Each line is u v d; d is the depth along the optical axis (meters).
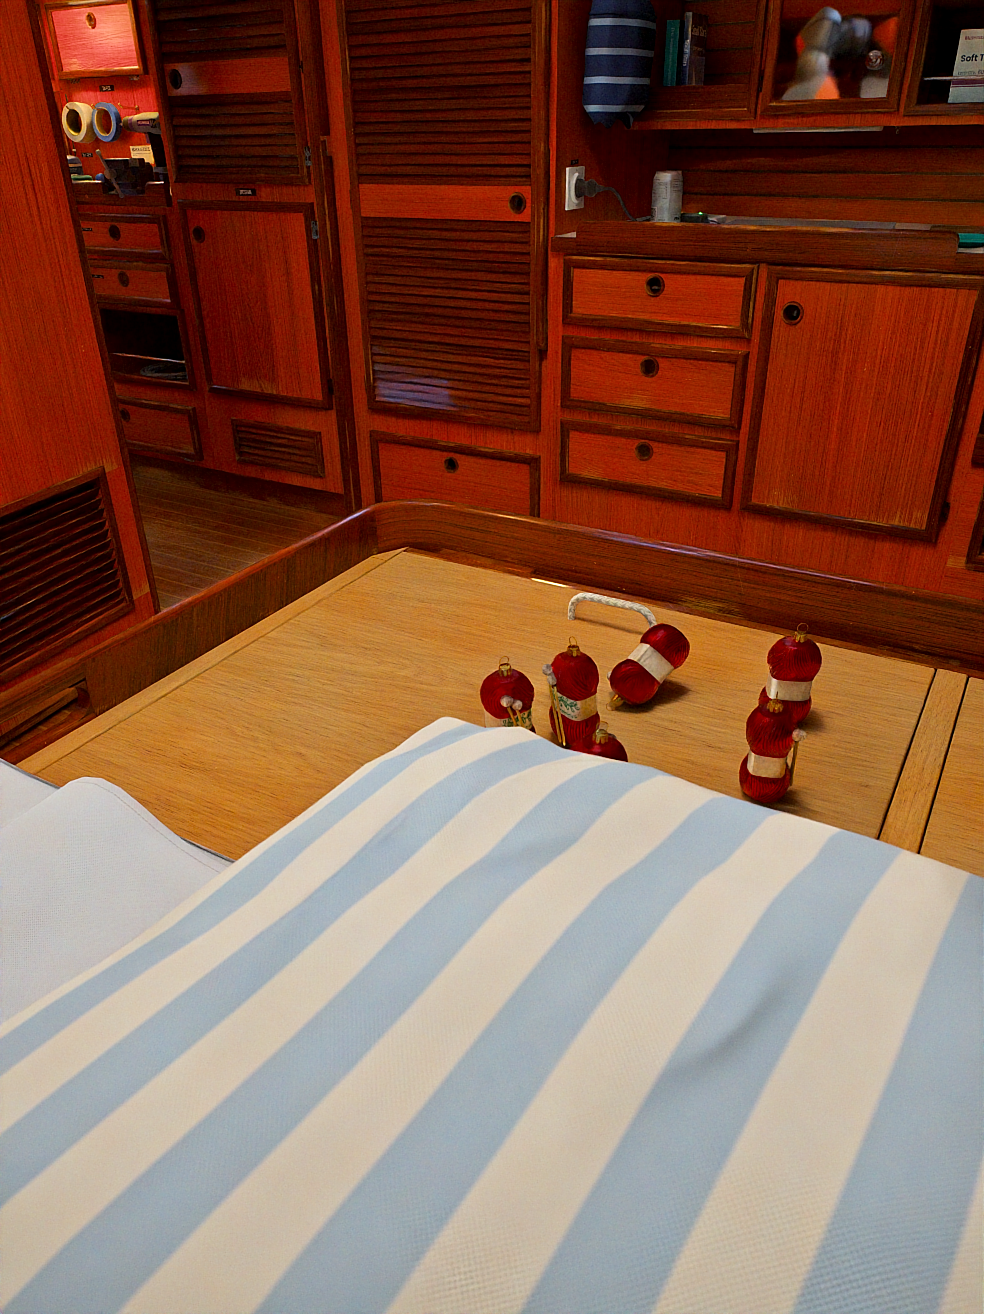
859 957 0.234
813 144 2.263
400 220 2.258
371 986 0.236
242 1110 0.208
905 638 1.137
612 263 1.993
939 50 2.057
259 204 2.443
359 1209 0.187
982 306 1.695
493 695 0.896
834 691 1.053
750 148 2.353
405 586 1.312
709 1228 0.176
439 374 2.384
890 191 2.188
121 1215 0.188
